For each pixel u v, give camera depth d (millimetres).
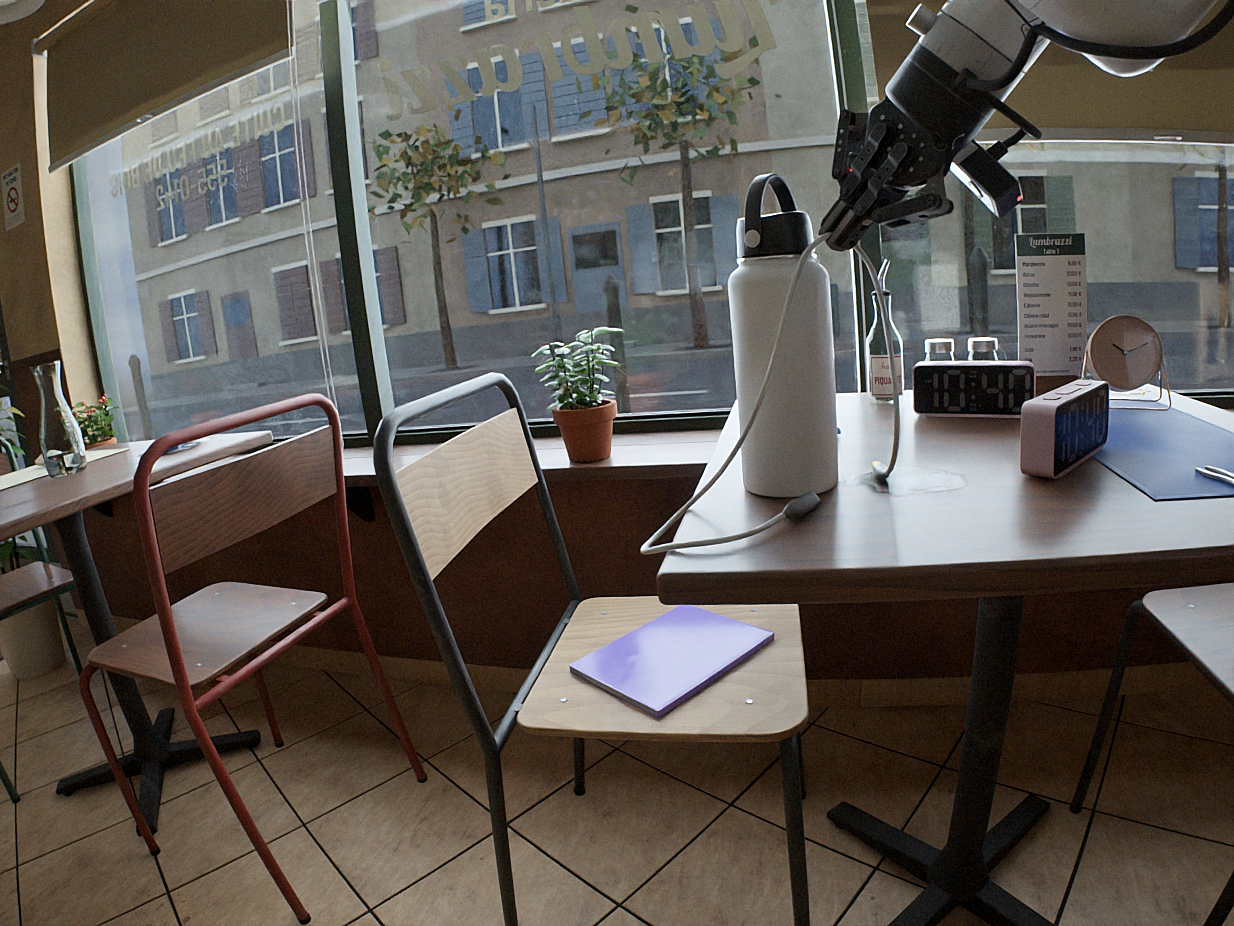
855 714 1394
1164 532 404
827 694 1425
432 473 777
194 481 826
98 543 1956
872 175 490
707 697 788
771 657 860
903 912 826
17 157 1656
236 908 938
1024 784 1082
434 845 1117
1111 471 546
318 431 1079
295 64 1358
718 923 908
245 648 990
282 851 1088
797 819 692
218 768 856
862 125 488
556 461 1316
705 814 1156
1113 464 560
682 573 456
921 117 417
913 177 453
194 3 1393
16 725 1453
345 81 1470
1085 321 861
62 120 1595
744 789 1214
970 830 814
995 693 757
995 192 464
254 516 941
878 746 1279
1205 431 626
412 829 1160
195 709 844
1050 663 1287
